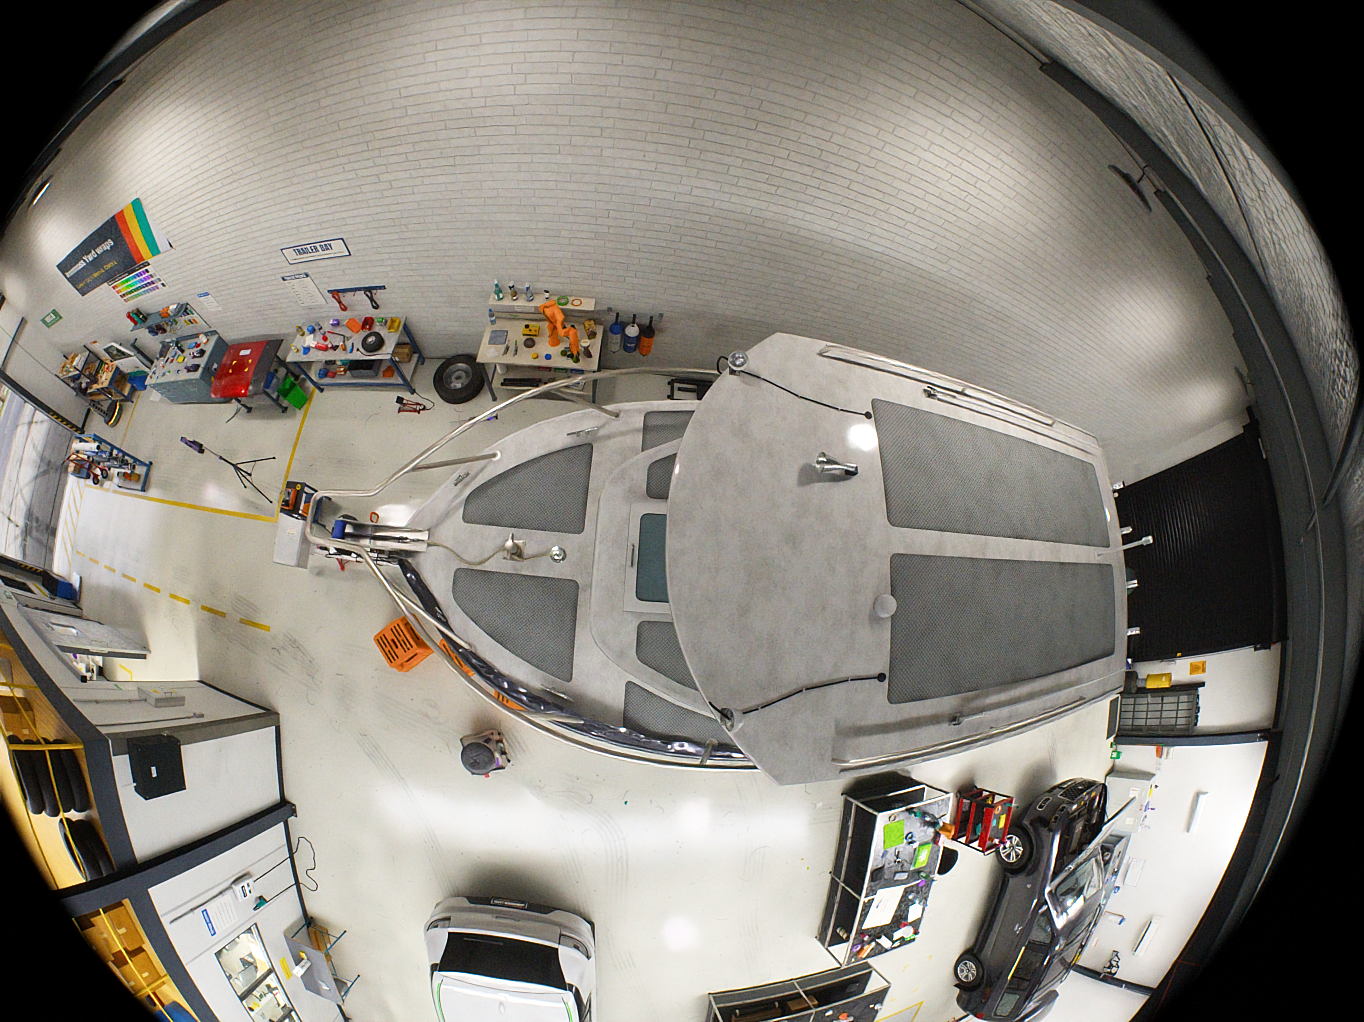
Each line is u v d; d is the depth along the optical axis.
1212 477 3.643
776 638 1.627
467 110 2.012
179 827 1.479
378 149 2.158
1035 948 2.311
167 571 3.690
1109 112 0.681
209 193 1.826
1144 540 1.623
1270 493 1.984
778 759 1.526
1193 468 4.156
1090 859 2.984
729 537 1.704
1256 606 2.216
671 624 2.440
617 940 3.507
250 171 1.854
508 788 3.943
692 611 1.618
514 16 1.342
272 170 1.959
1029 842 3.654
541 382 4.907
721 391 1.901
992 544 1.897
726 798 4.219
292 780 3.432
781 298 3.952
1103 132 1.099
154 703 2.048
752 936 3.679
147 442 4.029
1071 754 4.856
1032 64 0.967
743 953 3.581
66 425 2.951
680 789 4.193
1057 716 1.741
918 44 1.250
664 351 5.001
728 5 1.308
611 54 1.701
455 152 2.358
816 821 4.235
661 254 3.528
